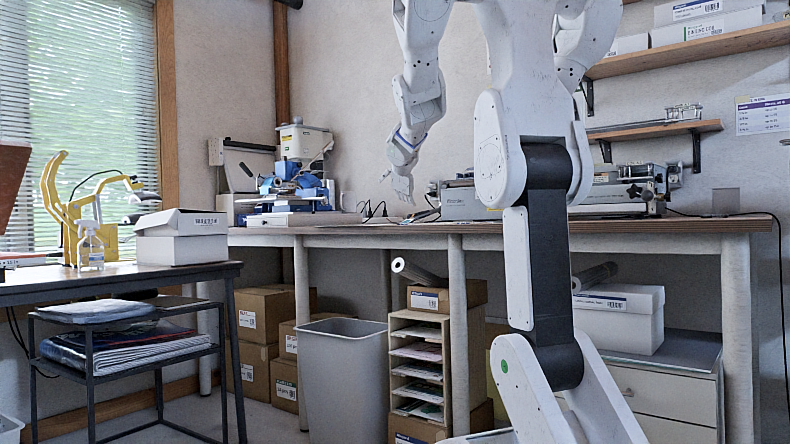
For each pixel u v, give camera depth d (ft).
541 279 3.441
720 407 4.234
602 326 4.707
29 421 7.088
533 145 3.517
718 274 6.035
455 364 5.610
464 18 8.064
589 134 6.377
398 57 8.891
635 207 5.075
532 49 3.585
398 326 6.312
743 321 3.986
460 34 8.115
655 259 6.450
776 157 5.669
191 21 9.174
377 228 6.064
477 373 6.315
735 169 5.906
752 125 5.793
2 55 7.181
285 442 6.913
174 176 8.799
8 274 5.924
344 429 6.288
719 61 5.977
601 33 3.933
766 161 5.725
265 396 8.423
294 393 7.879
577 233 4.815
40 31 7.327
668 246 4.342
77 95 7.722
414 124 4.473
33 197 7.205
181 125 8.985
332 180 9.473
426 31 3.645
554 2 3.702
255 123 10.271
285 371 8.011
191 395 8.918
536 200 3.461
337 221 8.092
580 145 3.537
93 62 7.903
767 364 5.764
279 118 10.627
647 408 4.309
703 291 6.134
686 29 5.720
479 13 3.794
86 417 7.620
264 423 7.586
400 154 5.316
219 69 9.622
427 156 8.564
